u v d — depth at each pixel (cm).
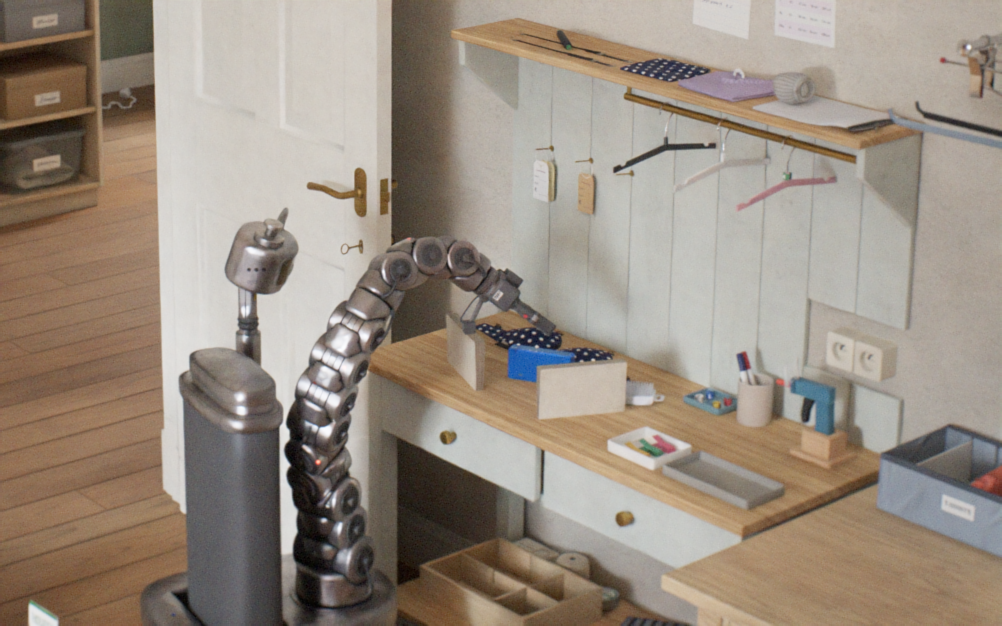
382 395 483.0
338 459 447.2
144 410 650.5
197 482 445.6
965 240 410.1
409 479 551.5
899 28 415.6
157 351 695.9
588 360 474.8
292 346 531.3
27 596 537.0
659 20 463.9
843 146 428.0
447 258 444.8
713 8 451.4
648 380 469.4
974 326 410.9
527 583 500.5
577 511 439.1
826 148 412.0
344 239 506.8
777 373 449.3
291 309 529.6
